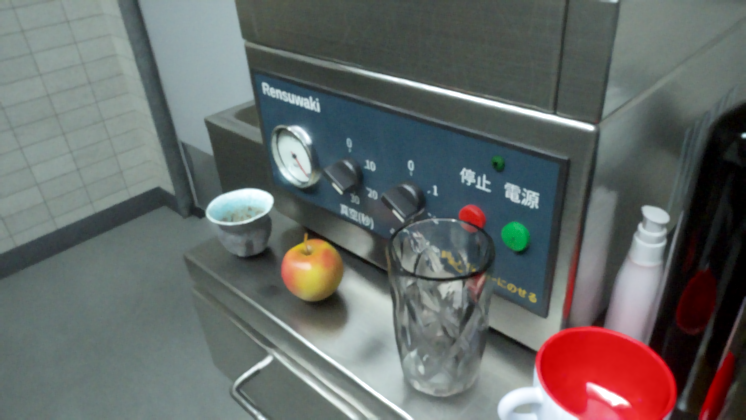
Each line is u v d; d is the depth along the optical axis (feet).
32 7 6.051
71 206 7.075
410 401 1.457
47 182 6.768
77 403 5.052
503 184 1.308
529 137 1.214
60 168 6.823
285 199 2.106
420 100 1.394
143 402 5.012
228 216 2.076
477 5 1.163
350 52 1.499
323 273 1.715
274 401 2.015
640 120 1.267
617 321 1.536
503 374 1.512
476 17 1.177
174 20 5.790
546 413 1.229
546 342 1.327
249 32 1.794
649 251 1.403
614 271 1.544
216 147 3.622
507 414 1.240
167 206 7.989
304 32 1.599
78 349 5.643
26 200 6.662
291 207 2.100
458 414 1.413
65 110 6.643
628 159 1.299
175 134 7.047
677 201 1.810
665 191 1.663
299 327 1.721
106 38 6.707
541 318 1.427
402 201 1.516
